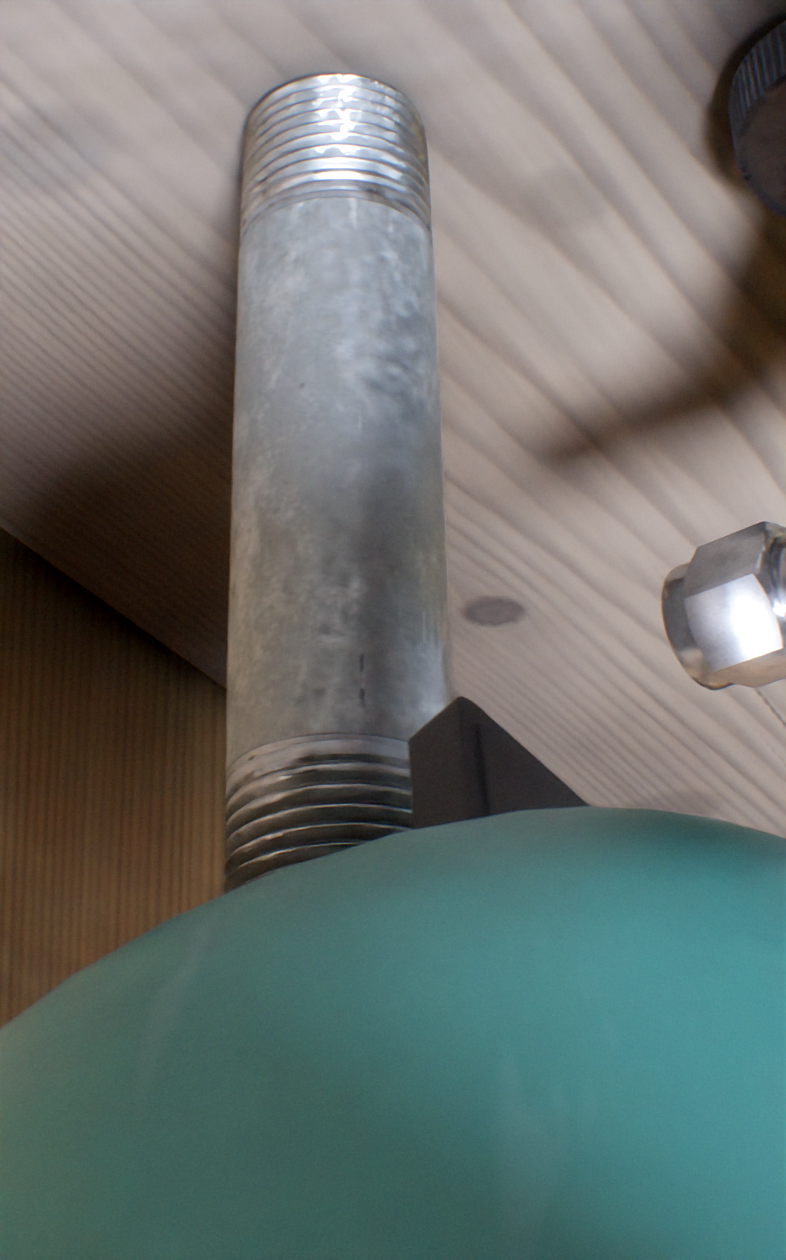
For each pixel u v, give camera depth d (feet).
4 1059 0.276
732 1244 0.189
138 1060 0.248
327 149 0.680
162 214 0.786
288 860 0.554
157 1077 0.242
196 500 0.981
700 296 0.834
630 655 1.134
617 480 0.966
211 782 1.185
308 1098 0.225
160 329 0.855
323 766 0.562
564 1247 0.191
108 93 0.722
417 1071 0.223
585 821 0.274
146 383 0.891
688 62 0.707
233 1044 0.241
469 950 0.243
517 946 0.242
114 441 0.933
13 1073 0.267
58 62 0.706
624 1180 0.199
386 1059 0.227
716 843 0.268
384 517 0.607
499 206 0.783
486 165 0.760
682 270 0.818
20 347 0.865
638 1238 0.191
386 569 0.598
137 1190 0.223
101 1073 0.251
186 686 1.188
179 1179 0.221
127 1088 0.244
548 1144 0.207
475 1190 0.202
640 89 0.720
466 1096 0.217
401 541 0.606
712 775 1.292
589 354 0.873
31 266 0.814
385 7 0.684
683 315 0.847
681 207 0.782
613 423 0.922
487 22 0.690
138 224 0.791
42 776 1.030
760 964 0.238
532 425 0.923
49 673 1.061
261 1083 0.231
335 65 0.710
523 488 0.972
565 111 0.732
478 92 0.723
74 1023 0.270
